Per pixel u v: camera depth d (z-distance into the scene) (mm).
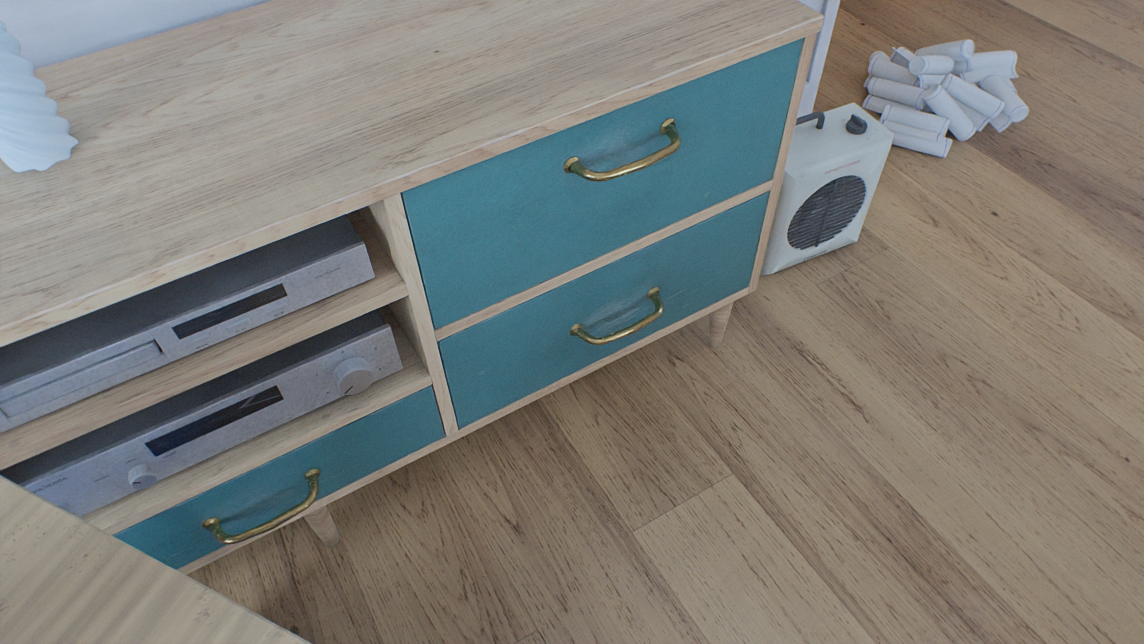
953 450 1214
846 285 1448
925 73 1711
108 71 873
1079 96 1798
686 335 1386
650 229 996
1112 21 2001
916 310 1401
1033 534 1120
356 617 1083
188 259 673
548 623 1067
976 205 1574
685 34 873
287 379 867
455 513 1180
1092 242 1493
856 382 1305
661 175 936
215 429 860
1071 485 1167
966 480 1180
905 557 1106
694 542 1134
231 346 789
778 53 898
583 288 1006
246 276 772
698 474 1206
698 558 1118
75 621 489
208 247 678
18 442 724
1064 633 1030
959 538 1121
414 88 825
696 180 978
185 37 915
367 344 896
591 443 1250
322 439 938
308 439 924
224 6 963
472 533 1157
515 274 919
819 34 1561
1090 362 1312
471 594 1098
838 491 1177
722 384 1314
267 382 854
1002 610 1053
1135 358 1313
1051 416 1247
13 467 795
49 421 738
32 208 722
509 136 767
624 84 814
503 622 1070
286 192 722
